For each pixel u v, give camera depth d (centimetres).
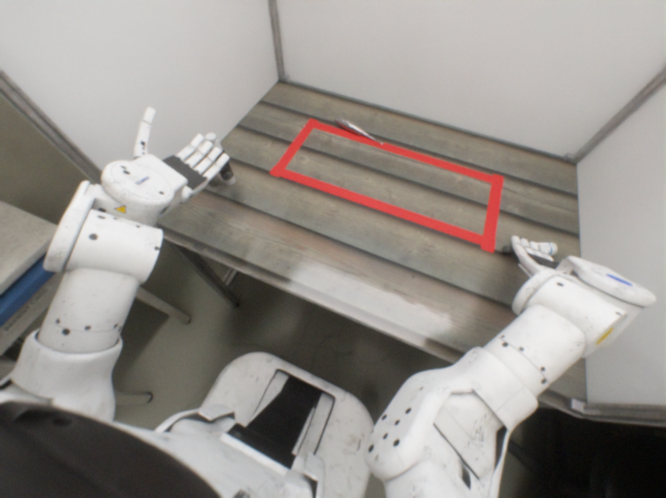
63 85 44.6
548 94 73.9
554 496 88.8
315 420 75.7
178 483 10.8
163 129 64.5
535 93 74.8
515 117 81.6
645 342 45.5
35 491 7.8
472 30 69.4
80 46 44.8
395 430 31.6
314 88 99.7
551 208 74.7
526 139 85.4
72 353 30.9
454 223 71.3
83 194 31.7
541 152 85.9
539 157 84.7
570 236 70.3
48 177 111.0
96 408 33.6
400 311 59.3
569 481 87.1
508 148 86.4
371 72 87.8
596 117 73.7
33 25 39.1
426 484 25.7
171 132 66.8
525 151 85.9
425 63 79.6
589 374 53.2
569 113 75.4
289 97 96.6
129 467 10.5
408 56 79.9
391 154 83.6
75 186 121.3
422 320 58.4
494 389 32.6
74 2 42.2
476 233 69.9
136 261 32.6
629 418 42.2
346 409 78.5
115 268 31.7
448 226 70.8
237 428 44.6
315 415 76.2
